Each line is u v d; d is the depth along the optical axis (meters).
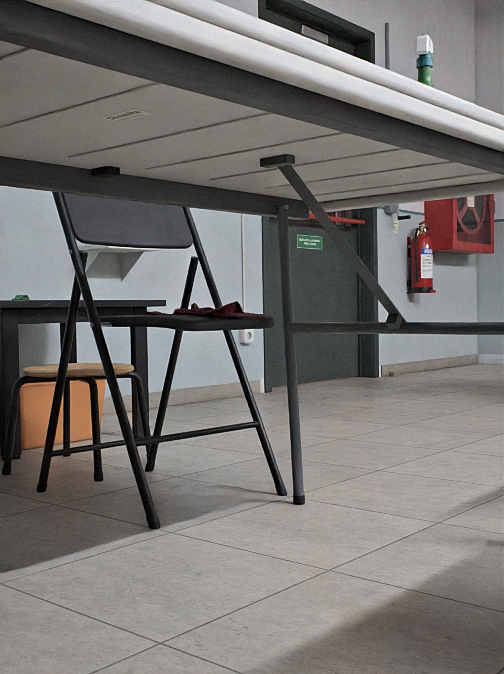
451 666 1.044
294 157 1.384
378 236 5.360
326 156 1.398
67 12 0.639
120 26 0.673
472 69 6.373
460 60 6.219
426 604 1.263
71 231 1.923
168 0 0.693
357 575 1.405
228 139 1.244
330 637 1.143
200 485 2.146
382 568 1.440
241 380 2.094
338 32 5.093
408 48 5.634
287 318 1.879
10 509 1.919
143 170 1.506
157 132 1.186
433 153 1.150
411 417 3.389
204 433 1.930
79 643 1.137
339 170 1.543
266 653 1.093
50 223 3.428
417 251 5.534
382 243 5.398
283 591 1.332
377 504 1.907
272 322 1.916
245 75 0.821
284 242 1.864
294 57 0.828
